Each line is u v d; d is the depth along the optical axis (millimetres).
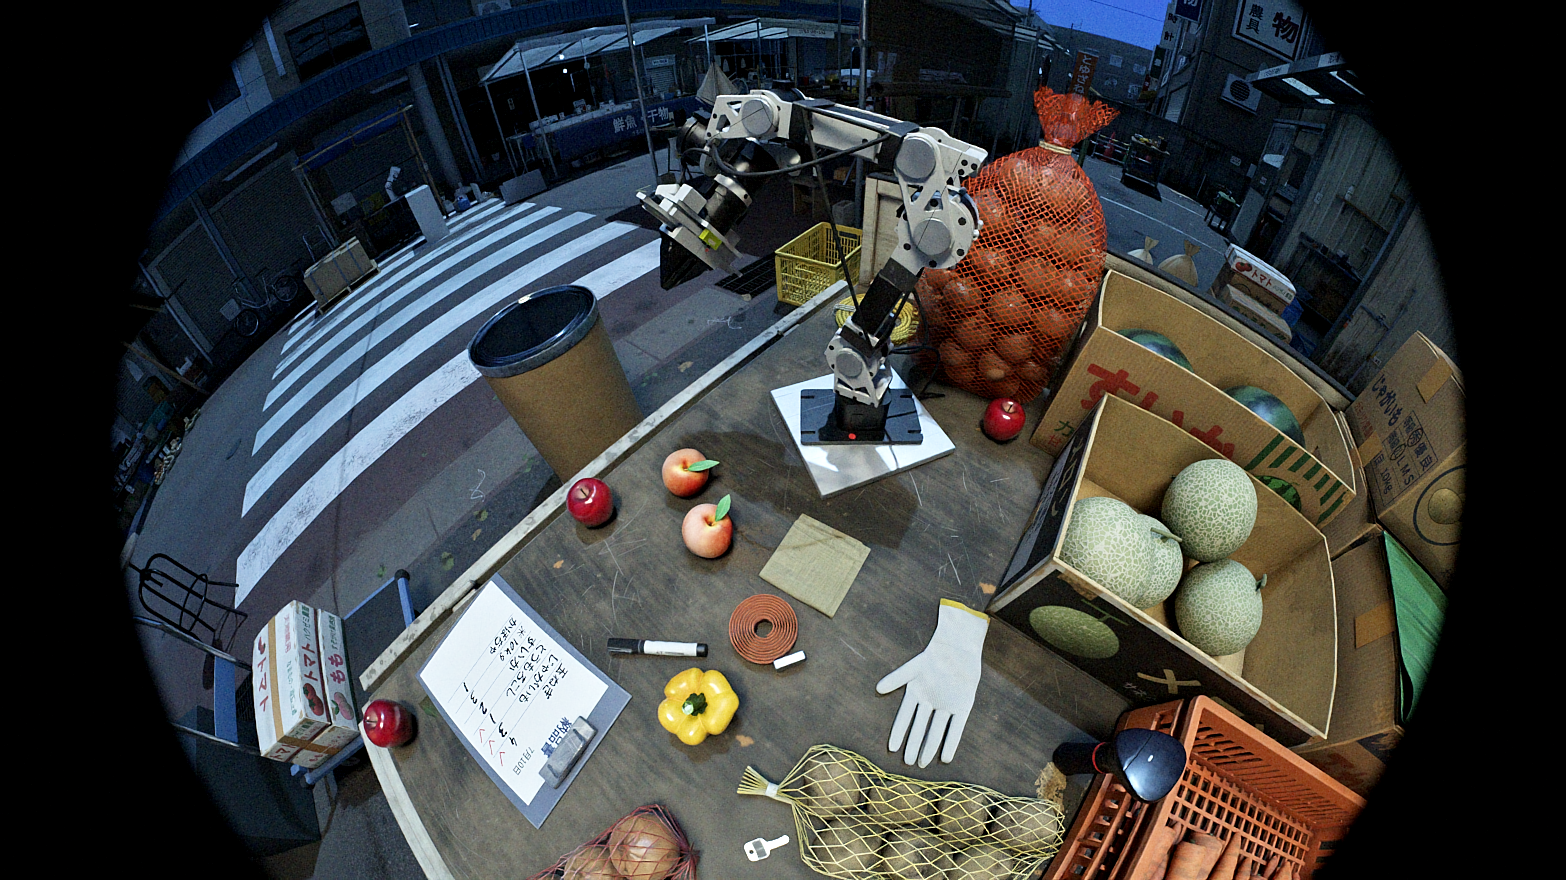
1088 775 341
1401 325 895
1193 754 300
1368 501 246
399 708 366
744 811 361
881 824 324
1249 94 3405
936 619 496
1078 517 379
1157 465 495
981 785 359
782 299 2170
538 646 478
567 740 396
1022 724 398
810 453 661
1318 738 163
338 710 627
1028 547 463
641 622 509
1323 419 367
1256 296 1345
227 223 2989
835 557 557
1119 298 605
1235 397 446
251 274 3953
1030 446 669
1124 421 499
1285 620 322
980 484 625
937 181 338
